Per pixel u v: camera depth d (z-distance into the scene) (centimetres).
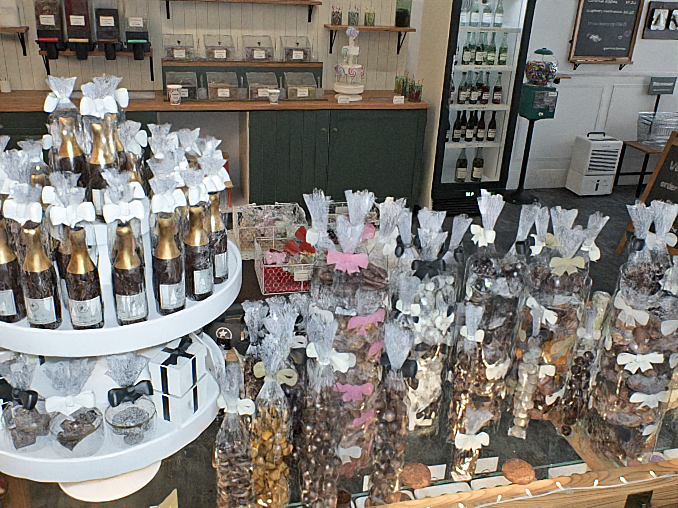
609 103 575.3
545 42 537.6
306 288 294.6
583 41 544.6
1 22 428.6
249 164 462.5
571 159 579.3
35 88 457.5
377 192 496.0
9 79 446.0
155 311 91.3
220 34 472.1
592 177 567.0
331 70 501.9
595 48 549.8
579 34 541.2
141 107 428.1
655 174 445.8
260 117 450.5
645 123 569.3
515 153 572.6
